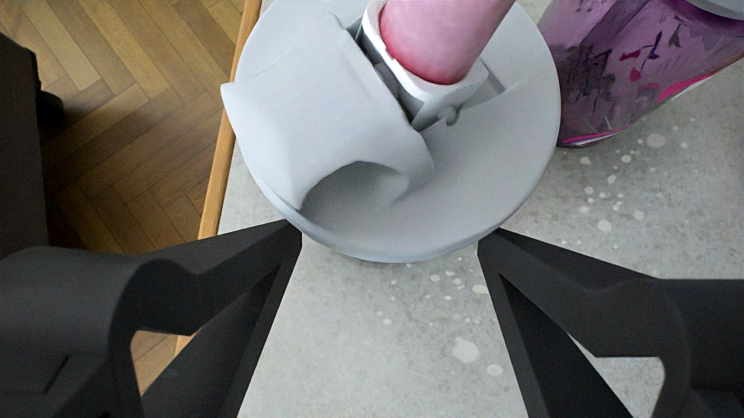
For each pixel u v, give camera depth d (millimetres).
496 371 222
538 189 240
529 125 98
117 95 1170
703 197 240
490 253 114
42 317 52
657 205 239
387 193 92
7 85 898
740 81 253
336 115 80
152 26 1210
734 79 254
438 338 225
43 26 1208
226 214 237
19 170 877
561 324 77
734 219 238
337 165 80
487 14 67
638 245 235
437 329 226
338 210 94
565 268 81
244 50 101
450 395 220
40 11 1217
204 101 1168
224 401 84
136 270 55
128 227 1102
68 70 1183
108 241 1095
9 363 50
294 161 79
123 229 1101
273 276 107
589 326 68
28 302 52
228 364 89
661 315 53
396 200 93
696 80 159
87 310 52
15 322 52
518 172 96
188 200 1116
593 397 84
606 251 234
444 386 221
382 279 231
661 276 232
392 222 93
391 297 229
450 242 93
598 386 86
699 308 51
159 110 1162
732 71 255
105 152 1139
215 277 76
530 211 238
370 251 93
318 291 229
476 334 226
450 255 233
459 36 71
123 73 1182
